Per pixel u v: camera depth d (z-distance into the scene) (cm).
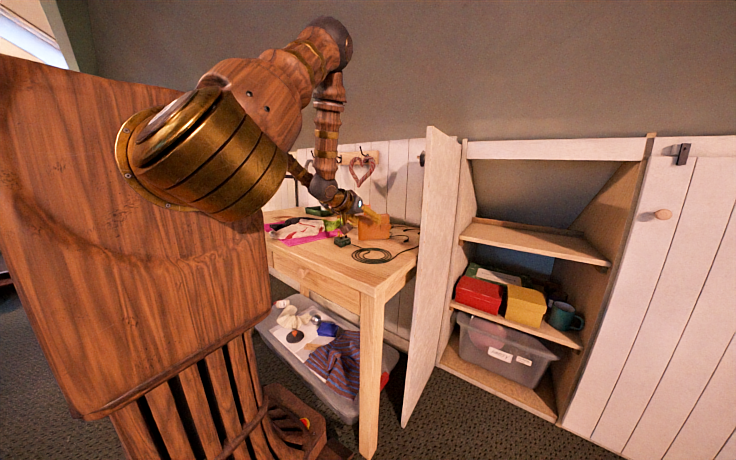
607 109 49.2
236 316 29.3
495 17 41.4
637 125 49.5
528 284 99.4
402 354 110.0
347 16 51.7
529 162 77.9
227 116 14.7
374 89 72.4
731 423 44.6
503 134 70.5
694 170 44.6
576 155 59.8
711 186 43.2
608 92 45.7
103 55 103.8
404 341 109.2
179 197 16.1
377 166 104.0
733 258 42.4
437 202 62.4
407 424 75.4
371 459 64.3
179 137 14.0
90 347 16.4
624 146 52.9
